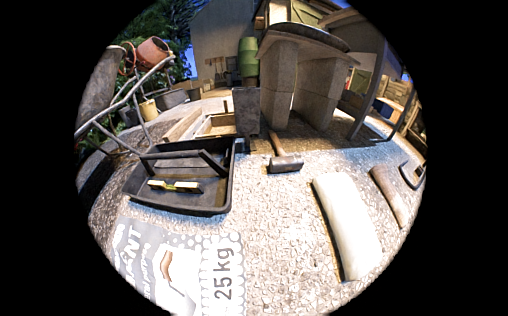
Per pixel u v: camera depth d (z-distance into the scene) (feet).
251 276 0.369
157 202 0.520
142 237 0.391
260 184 0.925
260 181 0.951
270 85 1.320
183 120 1.811
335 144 1.385
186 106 4.065
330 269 0.305
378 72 0.506
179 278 0.265
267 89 1.534
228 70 10.940
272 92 1.272
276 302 0.210
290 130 1.727
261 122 2.002
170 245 0.443
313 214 0.658
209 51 9.457
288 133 1.643
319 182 0.782
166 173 1.006
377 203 0.538
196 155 0.736
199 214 0.696
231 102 3.624
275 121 1.536
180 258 0.387
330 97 1.221
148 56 2.160
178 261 0.366
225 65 11.222
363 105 0.992
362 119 1.094
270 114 1.533
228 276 0.348
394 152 1.115
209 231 0.599
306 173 0.990
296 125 1.896
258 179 0.970
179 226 0.595
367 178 0.808
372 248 0.216
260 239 0.564
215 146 1.232
